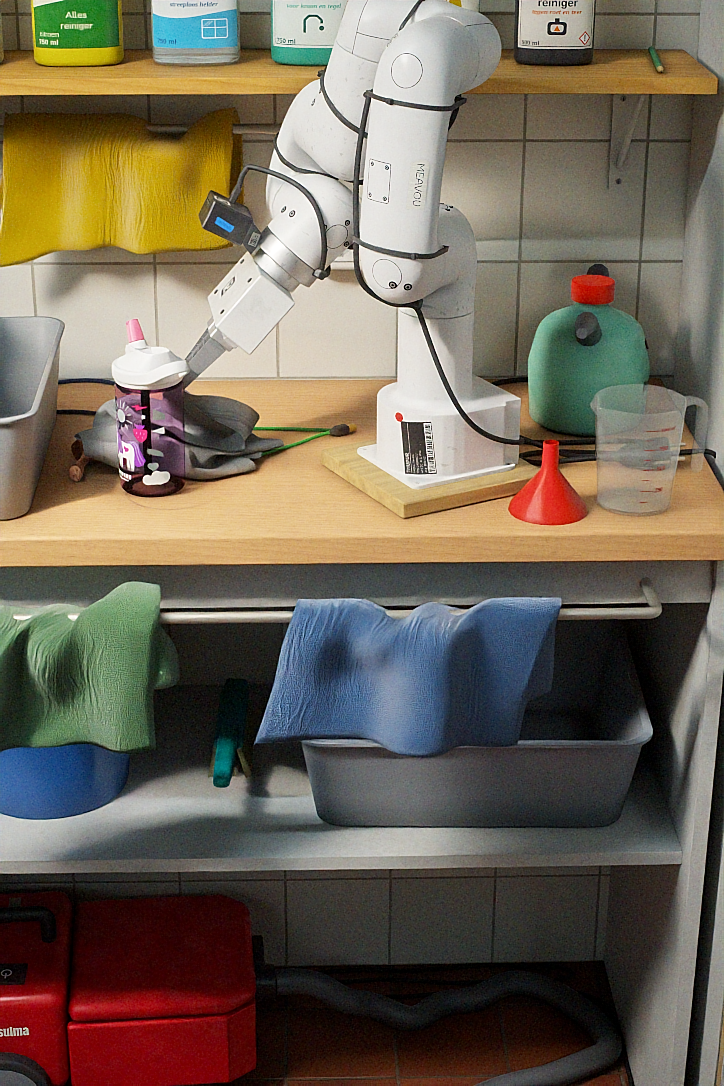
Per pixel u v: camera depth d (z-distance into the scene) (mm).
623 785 2176
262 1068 2520
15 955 2417
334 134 1918
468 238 1934
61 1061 2384
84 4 2051
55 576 1966
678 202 2297
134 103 2227
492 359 2370
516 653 1920
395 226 1821
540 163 2272
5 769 2187
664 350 2372
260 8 2188
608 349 2137
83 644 1895
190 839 2182
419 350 1969
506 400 2015
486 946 2726
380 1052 2552
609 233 2310
